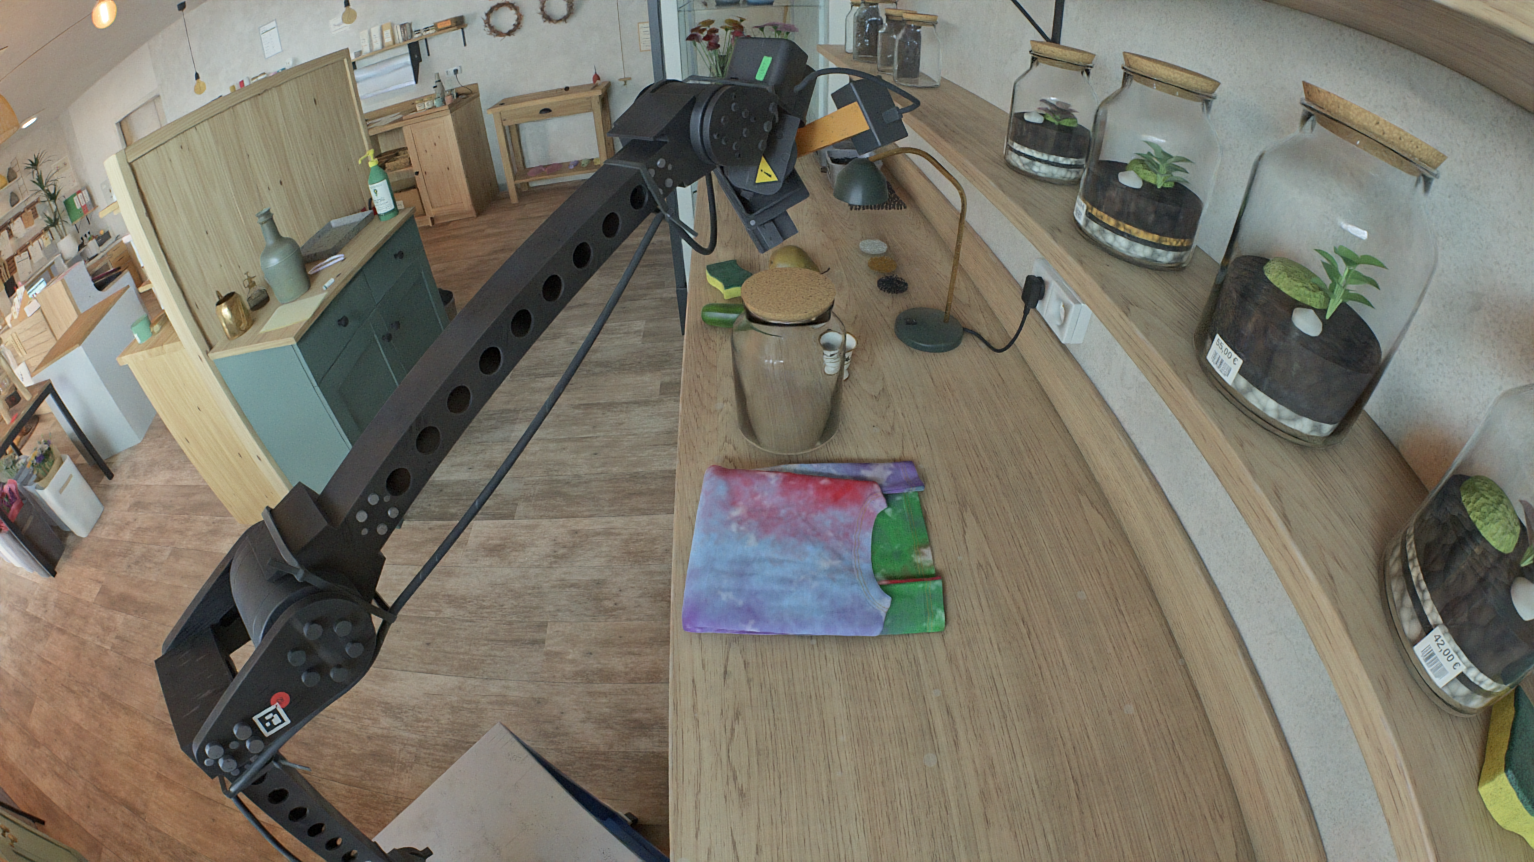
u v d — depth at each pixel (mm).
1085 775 442
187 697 163
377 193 1736
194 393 1318
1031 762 463
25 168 2064
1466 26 76
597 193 325
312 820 230
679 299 2428
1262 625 414
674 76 1816
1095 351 743
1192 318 387
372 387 1670
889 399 870
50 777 659
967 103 931
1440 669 127
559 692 1402
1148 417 628
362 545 245
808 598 603
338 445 1513
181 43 2704
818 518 688
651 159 336
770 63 395
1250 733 387
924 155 785
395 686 1362
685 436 820
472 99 3716
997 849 402
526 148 4208
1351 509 233
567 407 2285
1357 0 150
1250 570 442
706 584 615
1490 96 123
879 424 829
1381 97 225
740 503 701
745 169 436
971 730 496
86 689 1015
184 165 1048
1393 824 109
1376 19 162
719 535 670
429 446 284
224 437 1456
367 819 1045
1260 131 374
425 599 1598
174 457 2059
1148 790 416
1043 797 433
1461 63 122
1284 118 339
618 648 1512
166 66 2775
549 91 3840
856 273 1163
